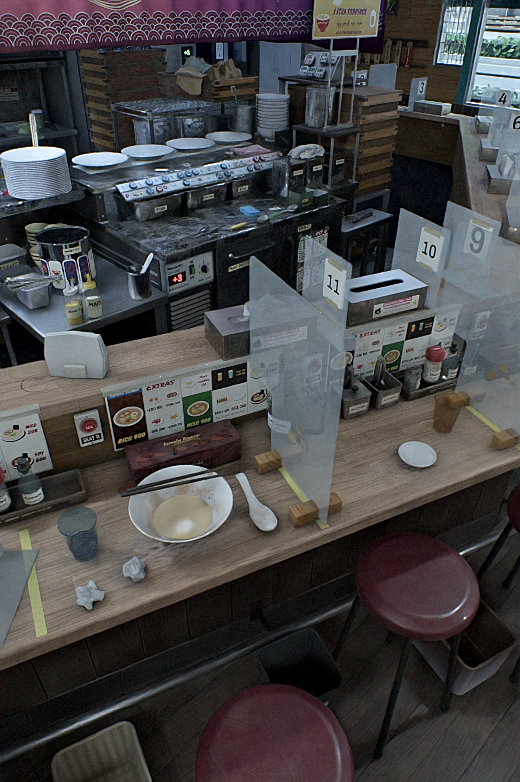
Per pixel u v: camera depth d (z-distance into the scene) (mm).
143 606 1018
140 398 1254
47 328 2203
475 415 1479
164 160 3013
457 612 1325
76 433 1236
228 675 1811
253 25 2526
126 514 1185
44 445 1209
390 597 1355
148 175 2759
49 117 5397
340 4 2751
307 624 1723
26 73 5083
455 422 1454
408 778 1573
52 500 1175
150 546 1117
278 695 1161
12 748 1418
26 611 995
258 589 1785
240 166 3027
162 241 2492
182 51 5194
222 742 1086
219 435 1298
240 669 1827
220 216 2781
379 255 3913
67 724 1469
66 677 1596
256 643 1664
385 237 3464
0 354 2985
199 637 1782
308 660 1733
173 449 1233
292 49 5437
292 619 1977
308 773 1045
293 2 2616
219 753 1069
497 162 2942
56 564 1079
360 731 1675
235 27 2458
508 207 2084
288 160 3015
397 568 1427
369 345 1485
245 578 1720
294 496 1234
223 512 1121
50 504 1175
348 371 1434
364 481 1274
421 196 4497
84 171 2812
